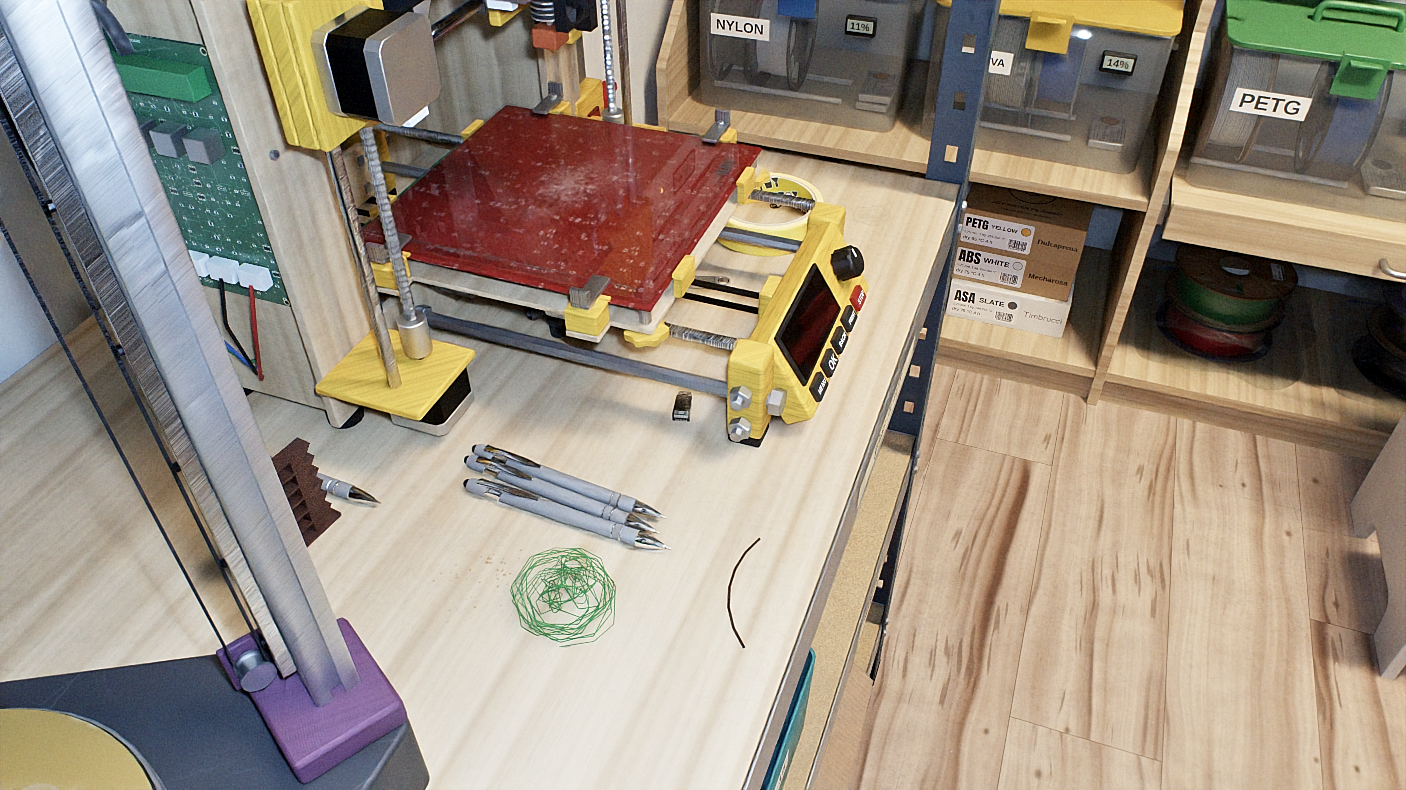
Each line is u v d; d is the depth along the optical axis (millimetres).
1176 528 1580
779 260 822
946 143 895
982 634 1435
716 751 500
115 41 505
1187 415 1761
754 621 558
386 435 671
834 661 901
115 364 727
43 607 566
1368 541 1557
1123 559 1535
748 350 624
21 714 427
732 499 626
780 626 556
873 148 1662
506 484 637
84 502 626
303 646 407
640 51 1686
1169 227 1533
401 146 901
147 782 404
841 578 970
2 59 245
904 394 1089
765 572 584
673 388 705
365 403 613
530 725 511
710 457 654
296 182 567
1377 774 1270
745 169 725
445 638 551
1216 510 1607
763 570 585
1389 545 1437
